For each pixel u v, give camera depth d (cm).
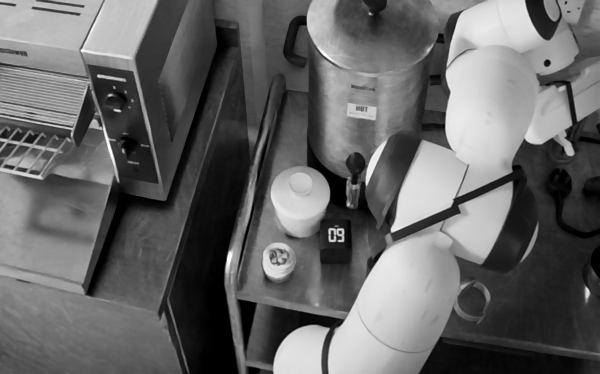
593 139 163.6
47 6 132.0
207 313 180.7
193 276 162.1
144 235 148.7
